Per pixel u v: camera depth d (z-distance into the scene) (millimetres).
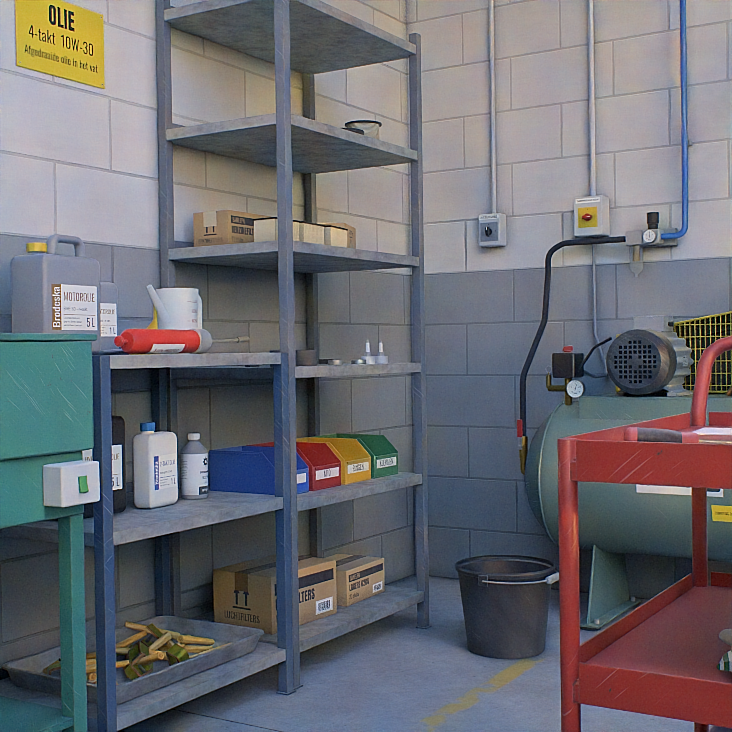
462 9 4274
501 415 4219
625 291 3956
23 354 2077
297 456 3170
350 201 4047
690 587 2012
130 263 3074
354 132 3232
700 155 3808
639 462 1412
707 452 1367
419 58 3563
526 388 4163
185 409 3266
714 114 3780
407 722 2675
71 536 2205
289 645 2916
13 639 2719
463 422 4305
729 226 3761
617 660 1555
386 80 4273
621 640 1660
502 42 4188
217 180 3399
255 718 2722
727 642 1580
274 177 3649
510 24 4170
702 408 2019
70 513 2201
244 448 3270
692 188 3824
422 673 3078
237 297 3479
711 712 1370
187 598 3268
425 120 4368
